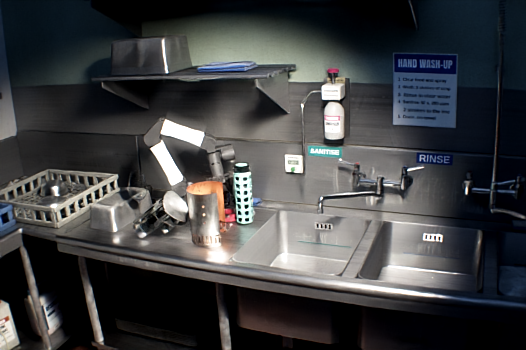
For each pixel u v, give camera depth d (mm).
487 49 1911
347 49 2138
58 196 2449
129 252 2006
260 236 2176
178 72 2204
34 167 3042
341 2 2084
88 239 2142
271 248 2304
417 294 1587
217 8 2306
